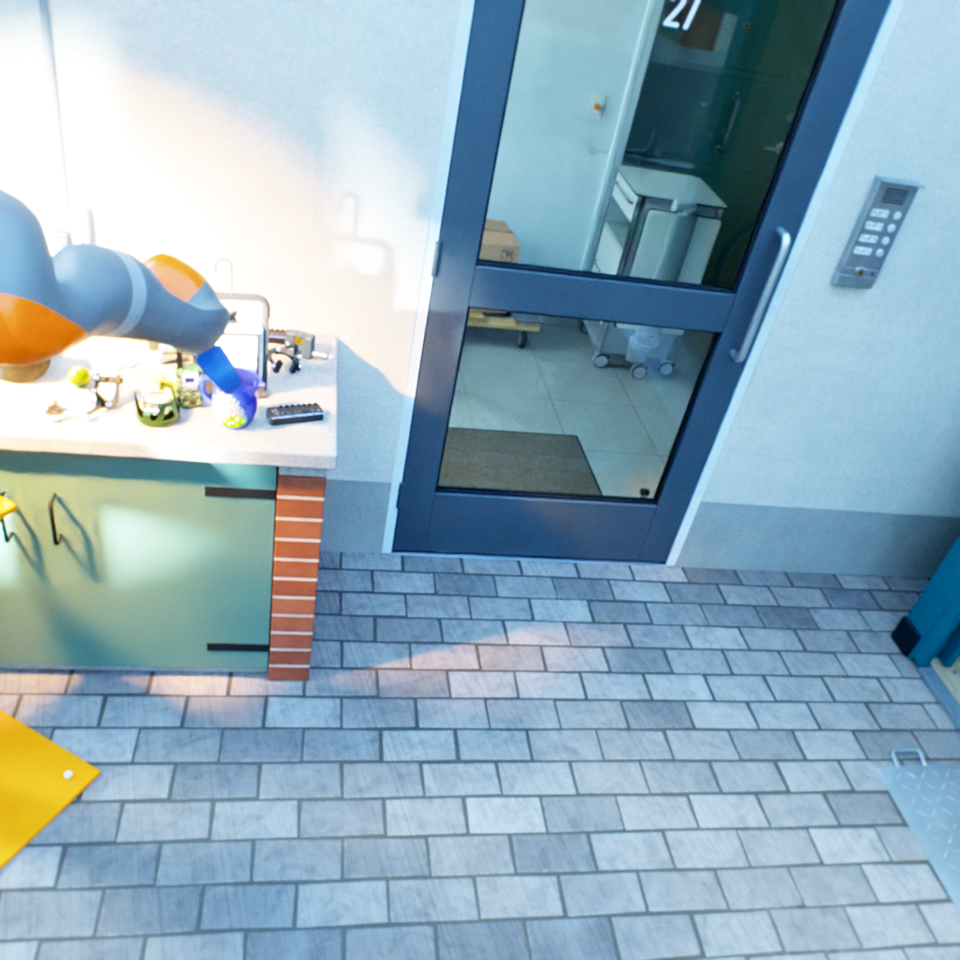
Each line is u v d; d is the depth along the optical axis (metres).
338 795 2.123
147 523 1.998
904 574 3.268
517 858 2.066
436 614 2.688
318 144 2.072
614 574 2.996
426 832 2.081
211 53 1.927
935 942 2.074
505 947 1.890
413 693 2.419
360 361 2.437
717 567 3.117
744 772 2.392
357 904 1.911
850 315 2.549
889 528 3.108
